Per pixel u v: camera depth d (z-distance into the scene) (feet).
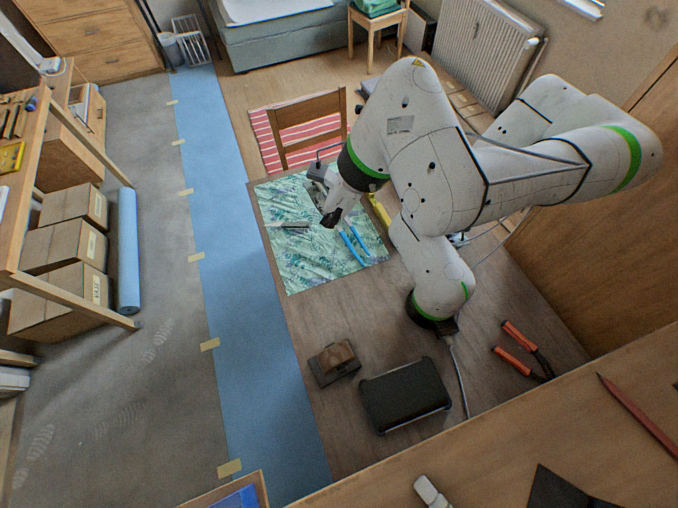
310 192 2.310
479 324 2.929
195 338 5.494
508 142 2.074
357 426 2.540
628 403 1.216
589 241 2.522
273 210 3.745
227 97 9.171
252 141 8.108
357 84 9.230
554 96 1.870
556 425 1.208
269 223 3.646
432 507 1.051
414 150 1.116
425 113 1.111
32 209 6.628
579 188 1.400
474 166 1.090
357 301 3.101
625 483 1.108
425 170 1.095
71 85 8.371
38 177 6.756
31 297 5.133
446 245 2.459
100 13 8.381
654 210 2.008
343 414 2.589
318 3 8.950
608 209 2.288
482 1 6.748
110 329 5.647
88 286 5.366
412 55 8.855
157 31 10.512
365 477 1.149
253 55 9.325
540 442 1.182
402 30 8.879
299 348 2.885
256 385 5.042
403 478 1.143
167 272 6.214
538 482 1.114
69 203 6.372
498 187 1.126
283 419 4.772
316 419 2.578
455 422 2.525
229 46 8.933
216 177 7.518
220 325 5.591
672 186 1.875
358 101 8.800
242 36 8.794
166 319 5.701
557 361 2.731
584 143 1.394
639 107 1.898
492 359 2.763
